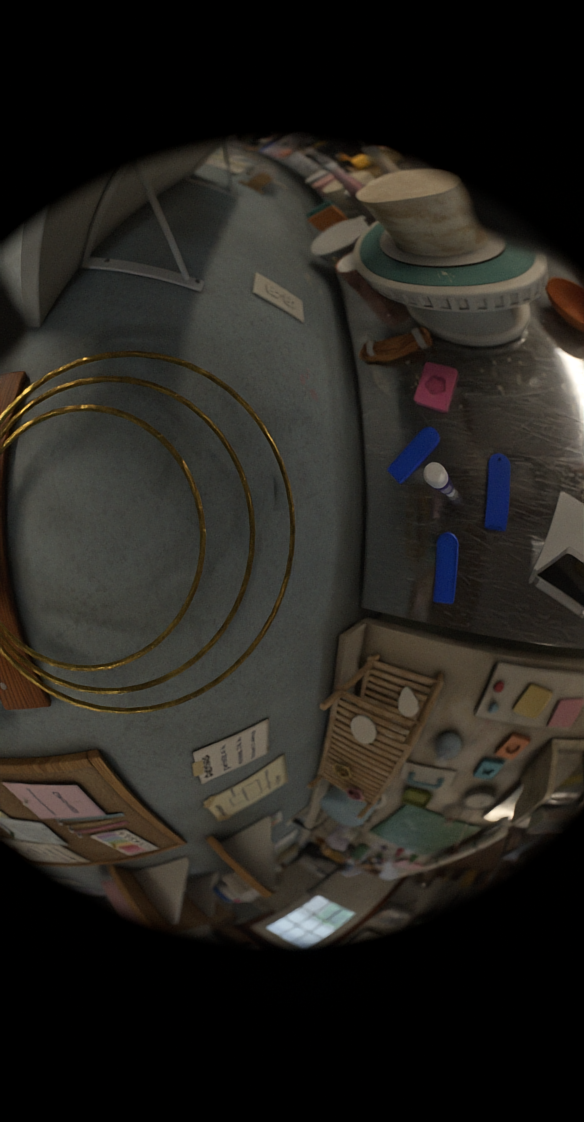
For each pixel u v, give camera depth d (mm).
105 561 165
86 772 110
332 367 363
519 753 151
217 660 248
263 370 259
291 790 406
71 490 139
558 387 110
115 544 171
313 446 335
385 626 442
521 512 208
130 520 179
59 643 131
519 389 168
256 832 285
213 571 241
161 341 165
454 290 102
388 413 351
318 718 424
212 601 242
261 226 188
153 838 130
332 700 321
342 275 251
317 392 335
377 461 382
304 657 360
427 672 358
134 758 164
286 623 323
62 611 136
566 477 140
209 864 199
